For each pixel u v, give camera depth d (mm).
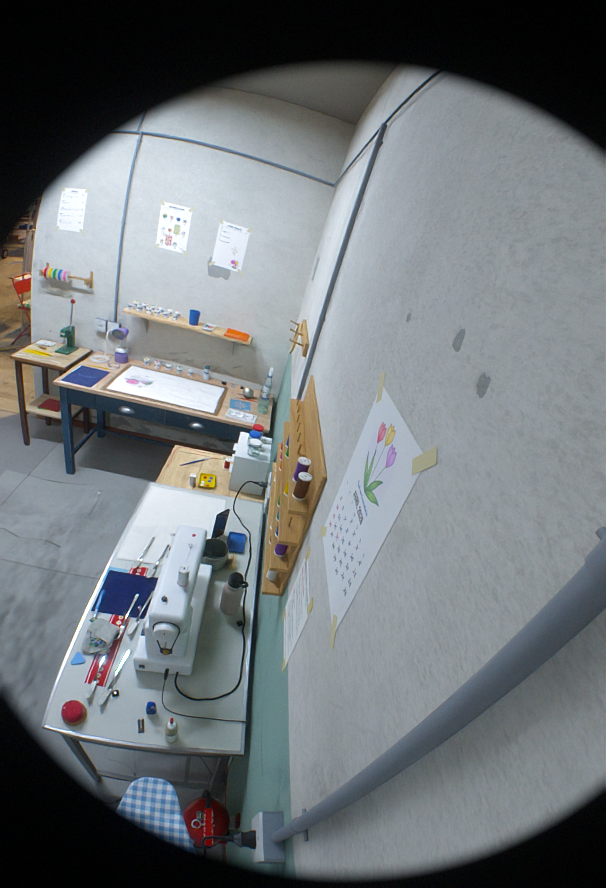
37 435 2638
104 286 2346
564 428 195
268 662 913
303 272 2491
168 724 816
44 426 2753
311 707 509
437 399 345
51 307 2353
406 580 330
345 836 316
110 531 2191
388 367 499
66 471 2429
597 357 180
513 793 164
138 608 1133
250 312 2600
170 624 875
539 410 216
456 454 295
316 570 642
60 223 2051
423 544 314
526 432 223
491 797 176
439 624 267
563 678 160
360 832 293
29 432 2629
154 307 2416
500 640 206
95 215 2078
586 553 166
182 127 1871
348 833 313
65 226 2071
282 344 2762
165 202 2117
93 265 2255
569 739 147
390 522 387
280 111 1905
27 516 2031
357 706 367
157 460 2917
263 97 1838
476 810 182
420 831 220
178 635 908
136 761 1284
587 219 197
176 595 934
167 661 966
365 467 502
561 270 215
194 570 1021
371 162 958
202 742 885
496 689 176
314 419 941
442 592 273
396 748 242
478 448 268
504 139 303
